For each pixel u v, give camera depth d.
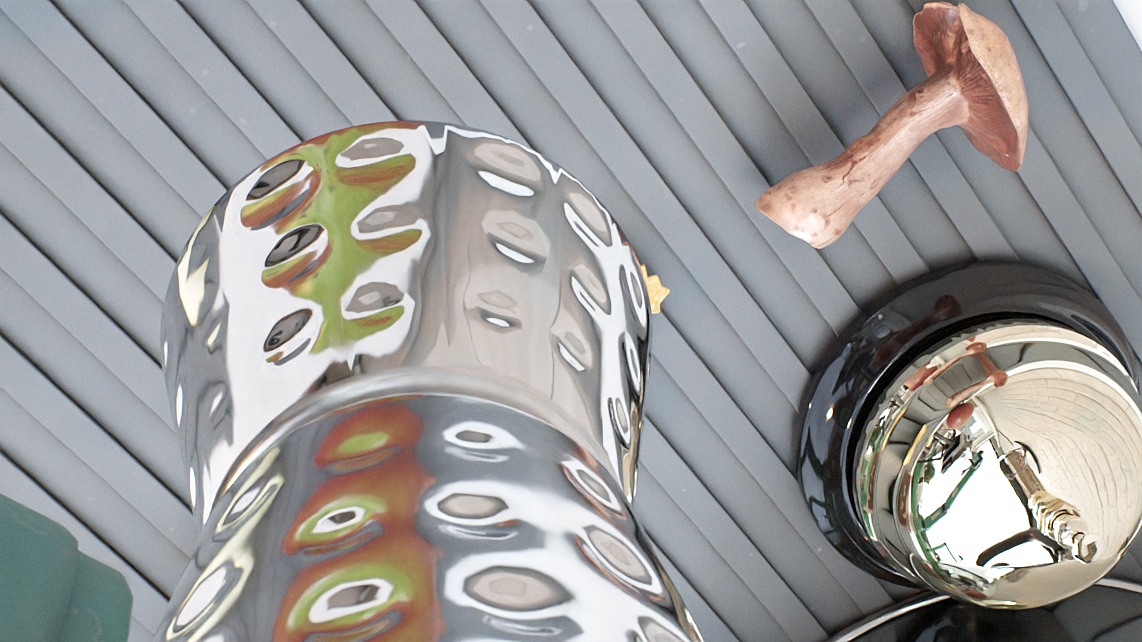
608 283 0.130
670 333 0.359
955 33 0.329
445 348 0.110
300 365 0.111
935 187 0.360
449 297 0.115
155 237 0.328
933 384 0.348
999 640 0.381
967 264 0.365
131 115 0.316
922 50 0.344
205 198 0.325
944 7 0.327
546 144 0.338
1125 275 0.381
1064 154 0.366
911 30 0.346
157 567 0.355
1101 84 0.359
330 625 0.078
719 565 0.387
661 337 0.359
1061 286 0.369
